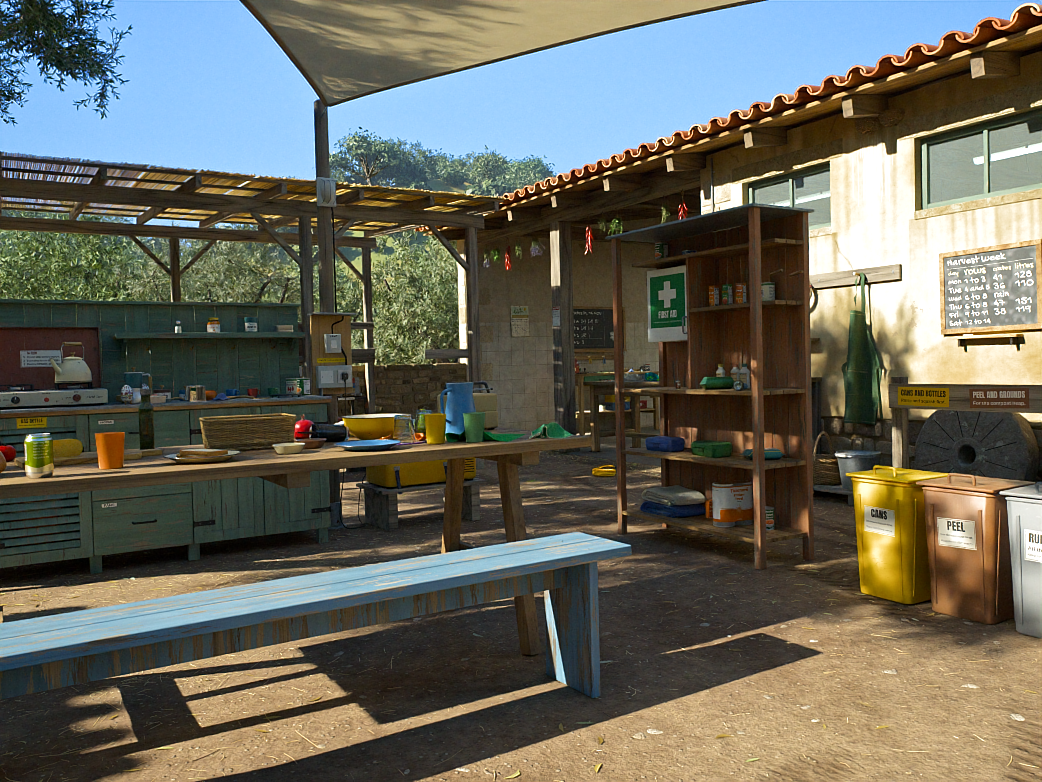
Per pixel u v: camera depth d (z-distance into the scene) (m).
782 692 2.617
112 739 2.404
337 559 4.580
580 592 2.637
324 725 2.460
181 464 2.491
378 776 2.146
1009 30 4.845
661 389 4.731
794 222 4.339
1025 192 5.246
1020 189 5.345
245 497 4.772
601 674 2.810
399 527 5.462
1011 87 5.302
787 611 3.443
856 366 6.160
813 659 2.896
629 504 6.109
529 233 10.902
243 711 2.576
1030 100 5.203
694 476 5.036
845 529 5.042
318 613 2.252
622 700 2.588
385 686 2.748
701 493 4.876
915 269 5.901
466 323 11.625
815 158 6.580
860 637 3.109
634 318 13.129
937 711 2.450
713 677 2.755
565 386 9.714
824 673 2.761
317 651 3.107
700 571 4.133
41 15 4.363
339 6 3.468
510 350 11.989
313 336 5.386
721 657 2.937
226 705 2.627
